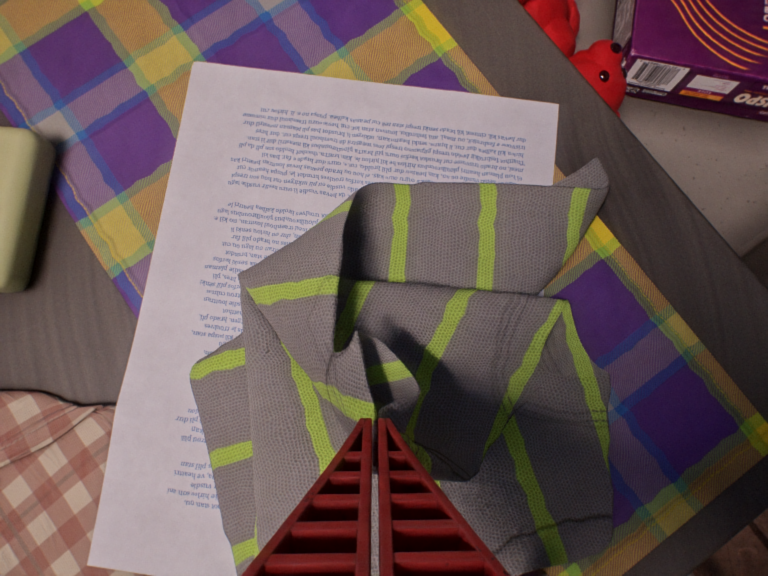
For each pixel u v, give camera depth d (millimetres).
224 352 277
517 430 277
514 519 257
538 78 316
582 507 258
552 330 284
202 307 292
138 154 308
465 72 316
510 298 271
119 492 274
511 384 275
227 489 273
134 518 272
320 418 268
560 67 318
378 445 164
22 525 273
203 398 276
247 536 269
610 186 305
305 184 303
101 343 290
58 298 295
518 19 323
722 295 293
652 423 281
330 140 308
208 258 297
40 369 288
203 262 296
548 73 317
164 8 325
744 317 291
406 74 316
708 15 444
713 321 291
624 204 303
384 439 167
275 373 267
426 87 315
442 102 312
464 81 315
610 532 253
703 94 472
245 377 278
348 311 269
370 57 318
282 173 305
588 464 272
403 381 222
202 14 324
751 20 443
